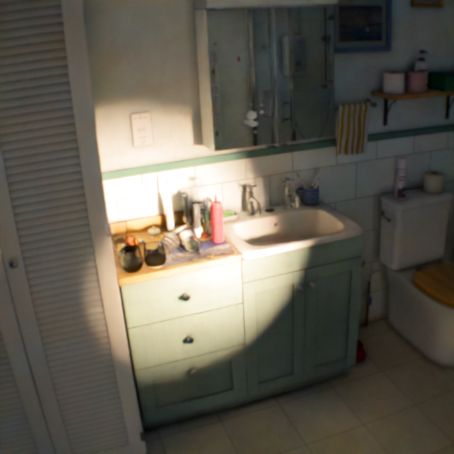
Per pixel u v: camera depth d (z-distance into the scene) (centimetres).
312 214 259.5
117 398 204.0
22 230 169.4
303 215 258.9
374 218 290.2
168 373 225.6
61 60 155.8
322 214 257.2
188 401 234.6
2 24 146.1
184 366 227.2
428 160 290.0
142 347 216.8
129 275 204.1
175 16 219.5
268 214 255.5
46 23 150.0
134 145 231.8
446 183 300.3
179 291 213.8
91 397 200.2
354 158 272.6
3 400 187.5
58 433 199.4
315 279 235.1
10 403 189.2
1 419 189.3
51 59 155.1
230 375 238.4
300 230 260.3
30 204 167.8
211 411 249.5
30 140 160.9
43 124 160.2
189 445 230.7
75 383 194.8
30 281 175.9
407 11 255.4
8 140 157.9
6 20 146.8
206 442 232.1
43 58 153.3
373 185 282.5
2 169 159.9
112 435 209.3
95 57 214.2
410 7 255.2
